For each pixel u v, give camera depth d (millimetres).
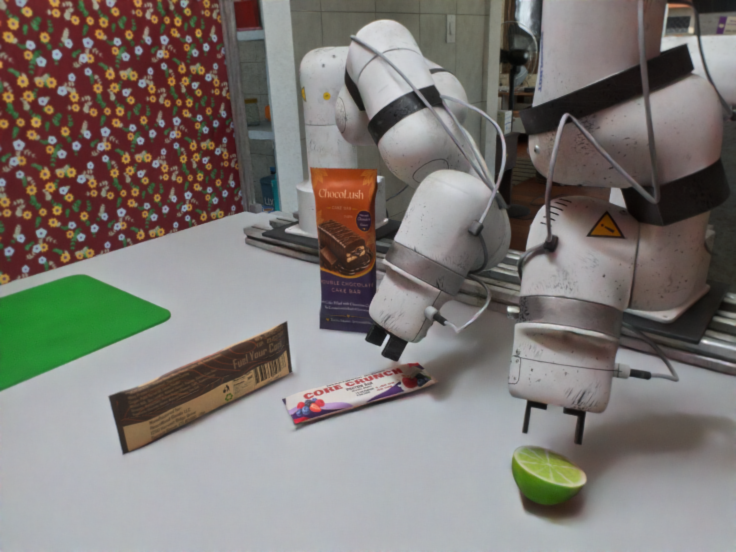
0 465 495
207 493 456
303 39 1893
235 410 560
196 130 1104
